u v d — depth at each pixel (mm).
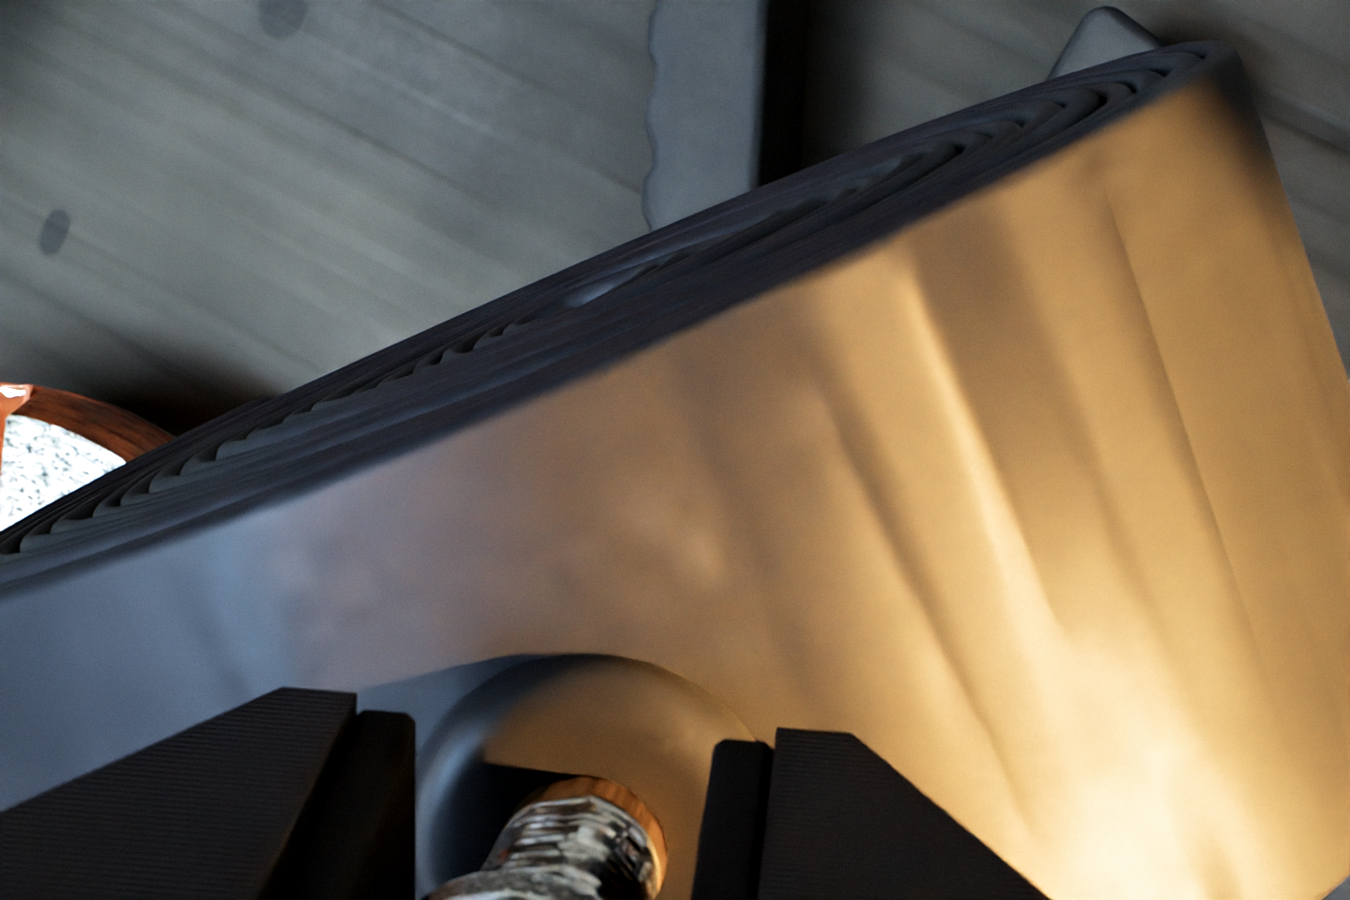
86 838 75
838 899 75
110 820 76
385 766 83
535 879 78
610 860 87
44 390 262
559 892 78
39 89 285
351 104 275
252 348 281
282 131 278
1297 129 249
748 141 247
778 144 253
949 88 258
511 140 271
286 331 279
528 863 85
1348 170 248
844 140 261
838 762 83
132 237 283
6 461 258
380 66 274
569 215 270
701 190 248
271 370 280
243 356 281
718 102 247
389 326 276
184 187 281
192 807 78
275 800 78
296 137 277
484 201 272
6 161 287
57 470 257
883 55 260
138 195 283
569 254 270
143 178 282
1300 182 250
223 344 281
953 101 258
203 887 73
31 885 72
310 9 276
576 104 269
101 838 75
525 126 270
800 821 79
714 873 78
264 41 277
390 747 84
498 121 271
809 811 80
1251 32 250
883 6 259
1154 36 237
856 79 261
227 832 76
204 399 283
